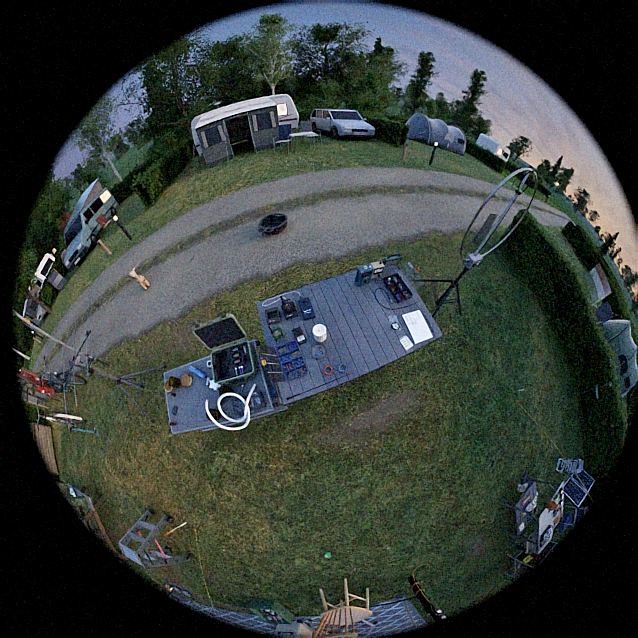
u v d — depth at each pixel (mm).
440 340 1860
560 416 1200
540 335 1849
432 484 1192
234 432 1438
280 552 841
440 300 1827
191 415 969
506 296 2150
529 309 2073
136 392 1478
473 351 1792
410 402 1586
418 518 1021
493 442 1299
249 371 1050
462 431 1412
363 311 1193
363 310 1196
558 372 1539
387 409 1566
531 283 2126
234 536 879
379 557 807
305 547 899
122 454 1020
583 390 1061
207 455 1298
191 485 1098
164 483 1024
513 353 1750
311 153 4592
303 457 1372
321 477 1284
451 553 659
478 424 1406
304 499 1179
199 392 1047
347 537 970
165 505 876
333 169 3817
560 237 4183
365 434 1469
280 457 1363
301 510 1116
